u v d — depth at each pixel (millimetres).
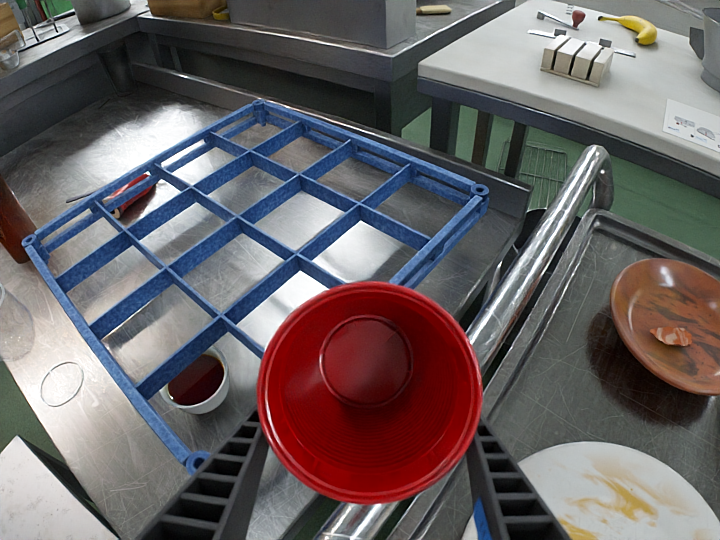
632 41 764
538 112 606
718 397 308
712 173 488
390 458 149
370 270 617
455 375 144
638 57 702
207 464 113
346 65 775
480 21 908
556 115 591
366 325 210
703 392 281
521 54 698
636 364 338
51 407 487
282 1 791
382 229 578
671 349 328
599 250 430
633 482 264
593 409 316
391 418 187
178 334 558
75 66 1053
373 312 197
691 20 1427
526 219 1186
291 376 157
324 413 179
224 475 110
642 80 630
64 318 585
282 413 141
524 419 316
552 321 375
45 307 602
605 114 548
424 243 537
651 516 249
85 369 525
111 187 645
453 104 722
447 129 755
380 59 720
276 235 677
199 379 467
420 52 766
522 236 1238
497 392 319
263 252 653
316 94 973
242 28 878
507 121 2269
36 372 523
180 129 943
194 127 943
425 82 696
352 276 611
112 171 846
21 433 1185
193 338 445
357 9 706
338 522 198
